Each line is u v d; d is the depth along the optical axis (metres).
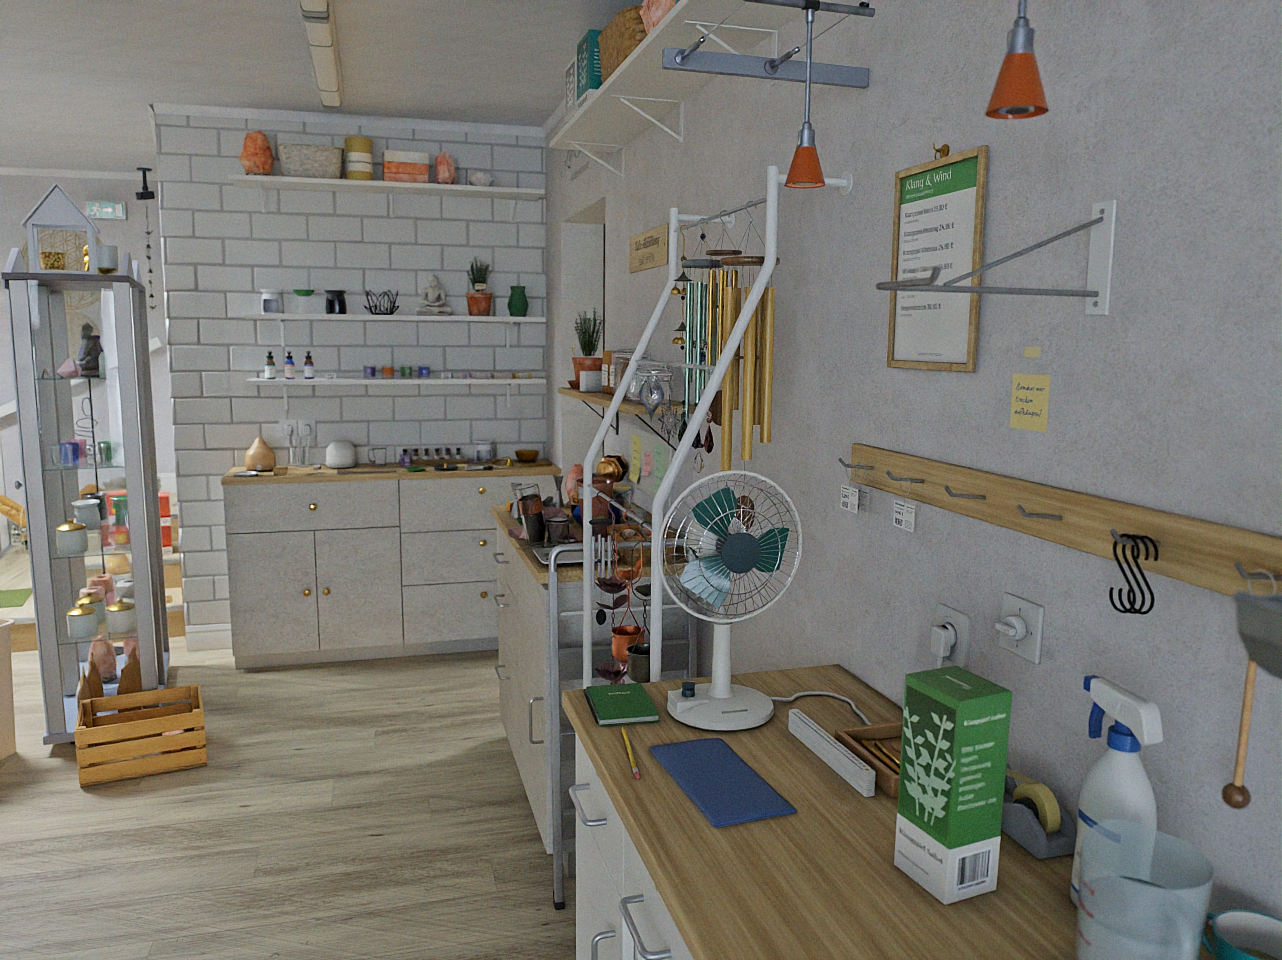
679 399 2.692
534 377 4.712
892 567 1.600
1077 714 1.178
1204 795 0.993
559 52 3.338
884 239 1.590
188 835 2.808
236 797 3.048
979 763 1.007
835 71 1.595
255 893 2.519
